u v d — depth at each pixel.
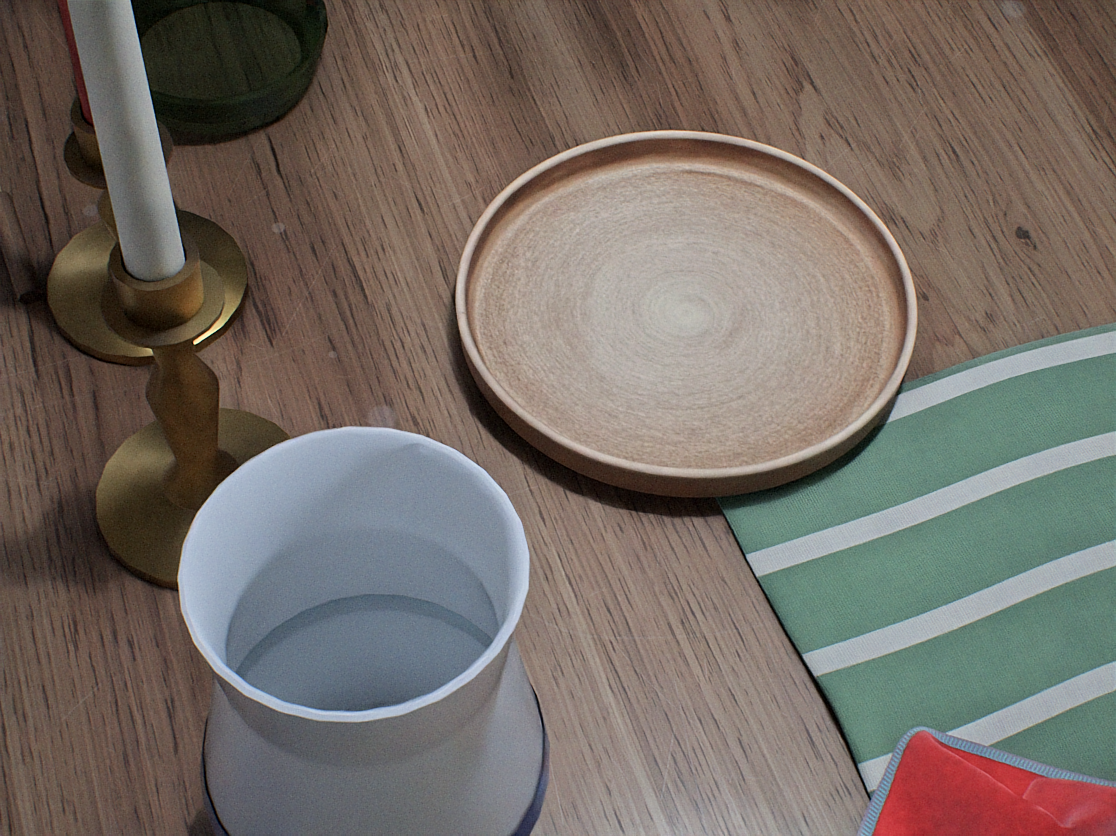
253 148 0.912
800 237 0.876
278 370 0.833
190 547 0.552
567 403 0.814
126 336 0.677
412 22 0.967
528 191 0.880
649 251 0.869
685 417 0.812
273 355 0.837
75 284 0.844
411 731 0.538
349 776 0.559
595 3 0.980
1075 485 0.807
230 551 0.577
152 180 0.630
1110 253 0.888
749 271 0.863
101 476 0.797
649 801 0.717
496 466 0.806
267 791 0.578
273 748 0.560
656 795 0.718
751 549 0.781
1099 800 0.686
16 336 0.839
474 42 0.960
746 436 0.806
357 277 0.866
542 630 0.759
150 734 0.727
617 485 0.790
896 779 0.715
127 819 0.706
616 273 0.860
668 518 0.793
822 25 0.976
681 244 0.872
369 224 0.885
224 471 0.770
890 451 0.813
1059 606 0.771
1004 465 0.812
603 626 0.761
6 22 0.958
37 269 0.863
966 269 0.880
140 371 0.830
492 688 0.566
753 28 0.973
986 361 0.843
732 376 0.826
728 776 0.724
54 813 0.707
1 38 0.951
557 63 0.953
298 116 0.925
